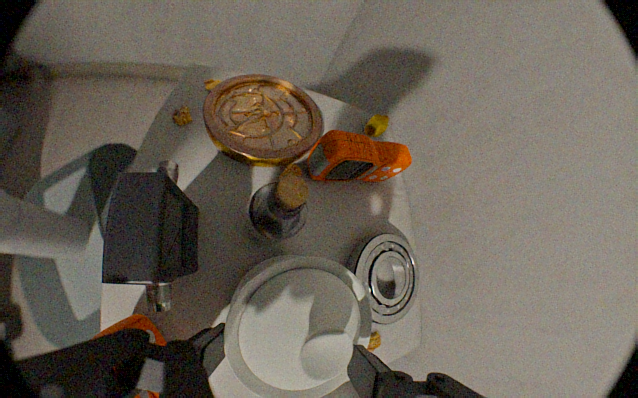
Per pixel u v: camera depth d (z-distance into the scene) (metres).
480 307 0.137
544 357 0.062
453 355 0.145
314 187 0.198
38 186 0.159
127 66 0.521
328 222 0.191
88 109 0.446
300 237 0.173
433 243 0.215
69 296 0.153
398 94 0.303
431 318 0.190
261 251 0.153
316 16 0.519
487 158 0.154
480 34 0.137
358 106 0.449
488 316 0.126
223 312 0.121
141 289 0.098
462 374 0.125
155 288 0.068
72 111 0.396
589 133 0.056
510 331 0.100
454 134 0.196
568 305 0.061
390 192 0.251
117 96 0.535
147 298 0.065
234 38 0.574
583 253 0.060
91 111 0.454
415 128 0.263
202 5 0.404
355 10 0.489
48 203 0.168
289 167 0.187
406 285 0.183
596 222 0.053
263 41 0.611
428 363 0.170
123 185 0.061
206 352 0.052
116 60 0.471
